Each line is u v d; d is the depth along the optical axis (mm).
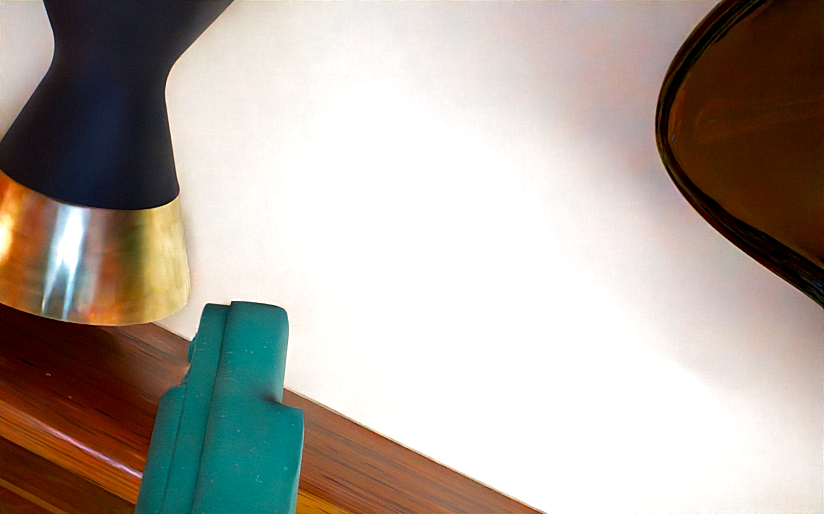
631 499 338
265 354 211
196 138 334
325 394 343
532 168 325
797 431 329
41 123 299
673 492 336
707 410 331
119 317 302
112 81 296
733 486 334
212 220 337
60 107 297
